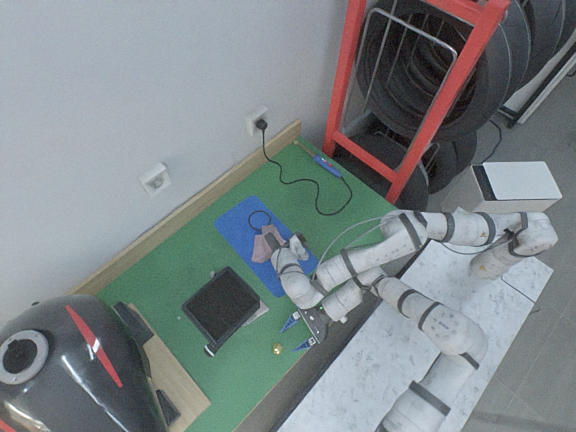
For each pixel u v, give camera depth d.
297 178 1.424
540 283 1.210
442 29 1.724
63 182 0.840
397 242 0.853
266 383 1.053
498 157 2.609
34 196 0.806
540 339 1.968
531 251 0.985
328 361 1.778
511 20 1.062
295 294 0.888
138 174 1.008
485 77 1.083
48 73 0.659
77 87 0.717
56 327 0.809
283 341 1.113
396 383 1.051
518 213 0.964
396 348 1.101
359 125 2.101
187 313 1.029
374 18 1.233
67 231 0.950
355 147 1.456
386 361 1.082
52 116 0.717
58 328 0.809
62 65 0.668
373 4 1.339
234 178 1.363
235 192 1.387
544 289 2.112
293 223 1.322
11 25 0.570
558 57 2.281
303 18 1.094
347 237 1.296
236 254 1.258
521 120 2.730
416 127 1.416
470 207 2.020
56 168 0.802
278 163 1.451
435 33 1.627
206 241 1.281
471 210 2.011
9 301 0.958
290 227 1.314
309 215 1.340
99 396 0.796
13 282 0.925
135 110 0.858
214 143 1.176
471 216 0.920
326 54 1.326
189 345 1.104
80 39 0.662
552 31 1.158
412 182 1.695
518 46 1.094
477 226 0.907
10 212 0.788
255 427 1.745
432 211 2.372
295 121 1.456
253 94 1.159
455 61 0.944
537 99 2.535
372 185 1.665
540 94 2.500
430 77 1.564
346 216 1.339
